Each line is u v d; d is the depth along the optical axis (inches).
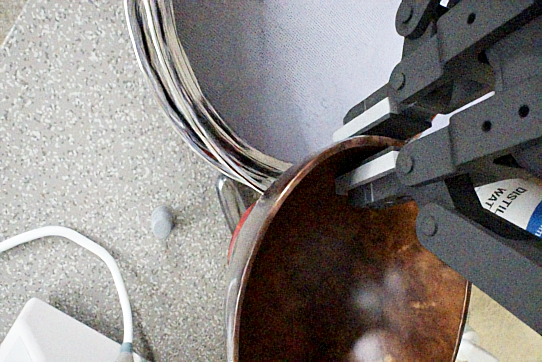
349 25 11.25
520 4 3.46
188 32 10.17
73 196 14.96
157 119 15.01
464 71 4.36
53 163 14.47
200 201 16.32
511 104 3.48
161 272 16.71
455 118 4.01
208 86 10.67
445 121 11.49
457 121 3.98
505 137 3.51
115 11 13.68
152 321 17.21
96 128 14.53
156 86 12.27
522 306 3.47
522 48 3.65
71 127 14.30
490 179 4.61
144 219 15.91
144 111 14.81
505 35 3.81
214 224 16.75
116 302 16.54
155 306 17.06
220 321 18.10
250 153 11.34
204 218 16.57
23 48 13.27
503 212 14.66
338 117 11.90
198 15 10.14
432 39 4.59
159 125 15.09
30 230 14.88
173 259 16.69
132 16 11.62
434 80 4.52
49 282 15.59
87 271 15.87
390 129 5.63
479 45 3.91
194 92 10.48
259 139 11.44
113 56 14.04
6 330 15.66
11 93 13.53
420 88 4.71
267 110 11.28
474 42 3.86
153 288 16.81
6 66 13.28
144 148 15.17
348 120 6.30
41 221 14.90
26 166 14.26
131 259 16.22
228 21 10.37
